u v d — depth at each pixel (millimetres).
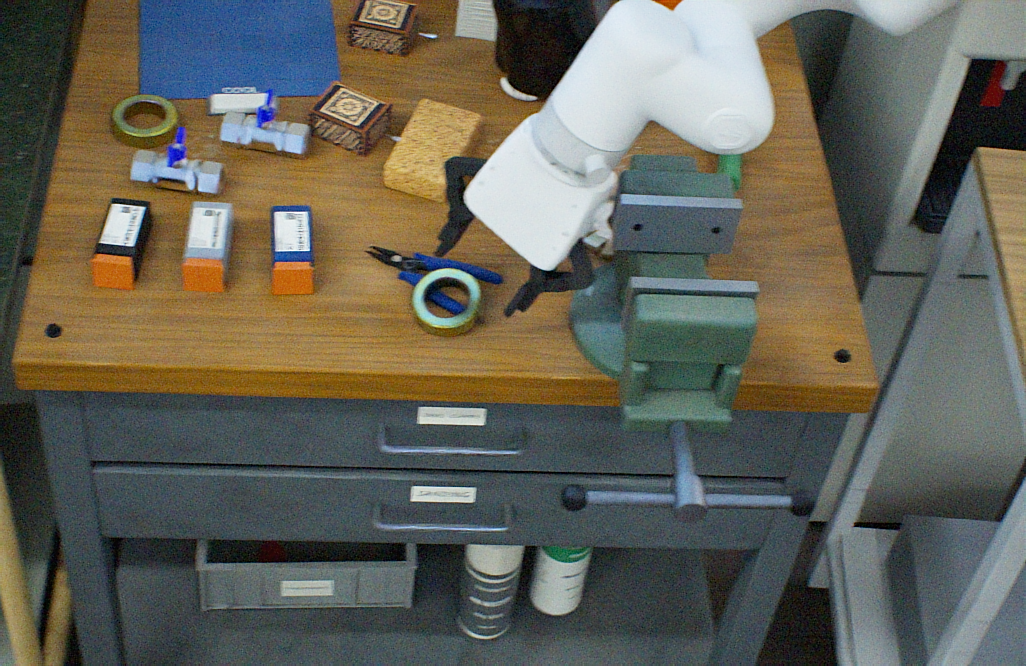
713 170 1688
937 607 2023
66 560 1682
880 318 2073
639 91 1286
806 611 2303
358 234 1578
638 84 1281
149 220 1536
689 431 1403
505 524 1627
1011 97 1956
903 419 2224
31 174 1618
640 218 1433
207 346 1468
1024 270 1626
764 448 1597
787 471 1625
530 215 1393
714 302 1354
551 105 1336
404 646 2023
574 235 1388
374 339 1492
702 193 1441
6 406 2204
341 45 1763
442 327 1486
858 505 2163
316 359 1470
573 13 1641
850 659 2100
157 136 1620
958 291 2043
